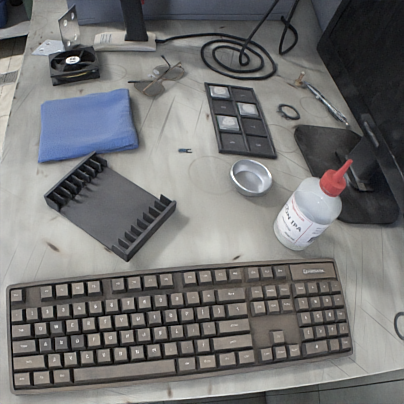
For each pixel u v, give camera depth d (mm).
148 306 381
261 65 514
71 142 459
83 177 443
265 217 432
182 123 478
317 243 422
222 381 383
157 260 421
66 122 472
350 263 414
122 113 460
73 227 436
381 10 325
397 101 314
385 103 328
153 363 370
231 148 458
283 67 522
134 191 442
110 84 508
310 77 515
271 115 484
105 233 427
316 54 534
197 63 522
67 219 439
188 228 430
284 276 385
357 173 425
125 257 409
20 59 1727
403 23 305
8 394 387
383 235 424
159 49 537
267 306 380
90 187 446
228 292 381
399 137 319
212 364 368
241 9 545
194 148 464
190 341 373
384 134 338
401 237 423
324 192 312
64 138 462
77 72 492
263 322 384
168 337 383
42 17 588
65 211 438
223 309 378
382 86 328
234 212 435
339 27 376
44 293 387
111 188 444
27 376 371
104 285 396
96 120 473
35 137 480
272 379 381
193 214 435
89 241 430
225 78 510
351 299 401
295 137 462
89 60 517
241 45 537
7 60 1734
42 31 571
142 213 433
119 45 524
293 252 419
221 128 467
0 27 1579
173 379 372
